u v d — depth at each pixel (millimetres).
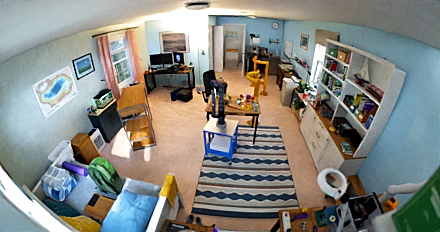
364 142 1476
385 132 1308
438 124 523
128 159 2704
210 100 3036
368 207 947
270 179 2385
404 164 927
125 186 1623
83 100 2545
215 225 1785
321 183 640
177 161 2733
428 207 120
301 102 3947
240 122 3729
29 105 1289
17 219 109
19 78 1038
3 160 738
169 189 1459
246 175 2477
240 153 2897
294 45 4784
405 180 861
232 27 7321
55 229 578
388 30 1014
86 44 2370
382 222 243
